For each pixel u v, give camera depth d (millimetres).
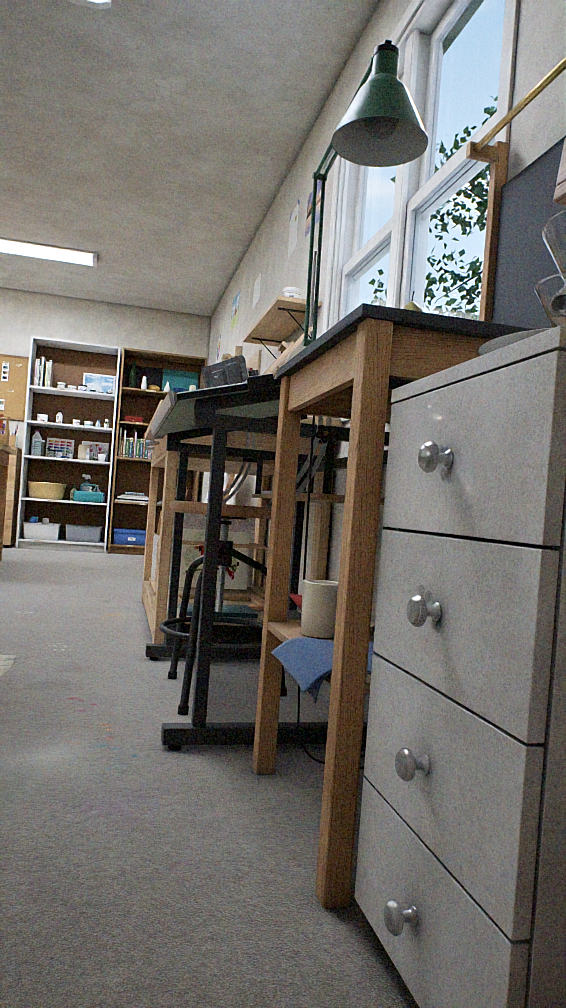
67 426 6411
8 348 6536
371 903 864
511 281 1457
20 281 6276
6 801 1206
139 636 2723
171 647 2345
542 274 1348
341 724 951
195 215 4542
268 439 2556
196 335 6958
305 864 1068
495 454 654
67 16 2732
